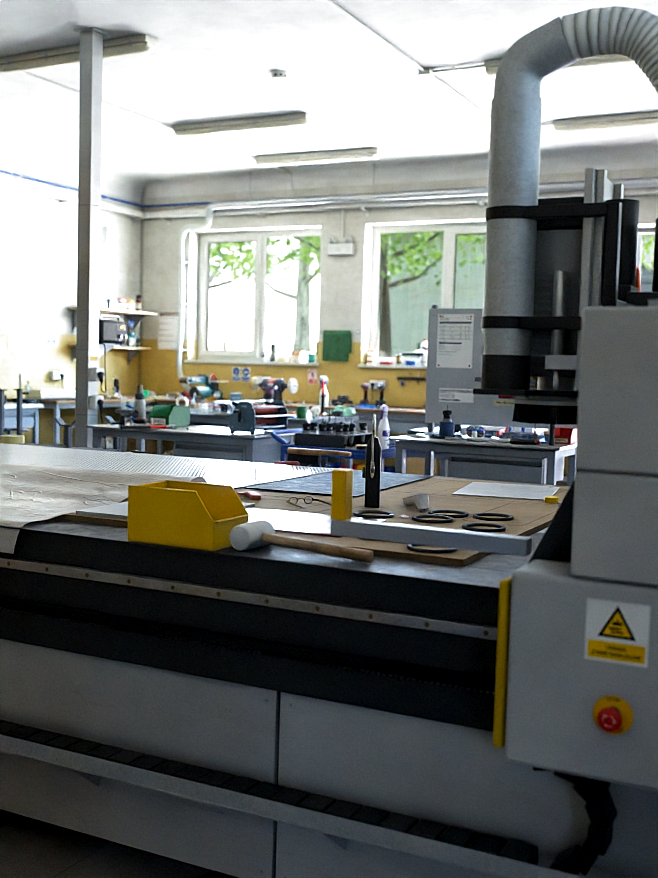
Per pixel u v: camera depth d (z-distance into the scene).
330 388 10.712
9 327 9.952
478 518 2.783
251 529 2.274
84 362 6.424
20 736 2.446
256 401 6.278
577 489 1.697
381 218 10.367
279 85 7.420
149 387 11.743
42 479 3.314
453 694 2.046
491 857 1.915
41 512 2.683
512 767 2.014
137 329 11.721
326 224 10.646
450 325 5.795
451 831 2.005
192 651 2.323
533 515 2.891
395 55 6.636
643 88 7.232
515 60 2.081
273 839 2.272
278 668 2.224
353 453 5.577
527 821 2.005
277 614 2.219
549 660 1.731
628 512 1.661
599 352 1.670
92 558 2.440
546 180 9.605
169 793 2.240
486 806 2.042
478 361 5.732
